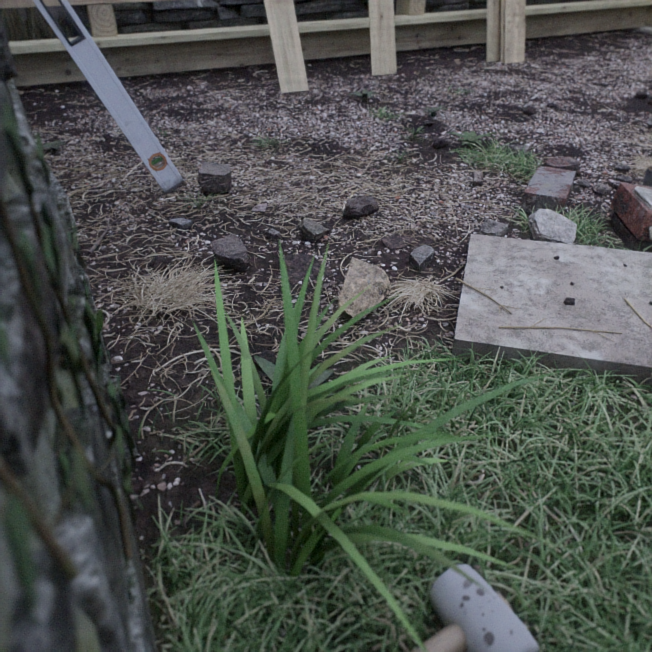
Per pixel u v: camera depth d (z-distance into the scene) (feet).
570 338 3.271
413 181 5.636
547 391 2.957
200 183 5.235
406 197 5.299
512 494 2.354
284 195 5.343
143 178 5.755
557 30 12.252
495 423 2.849
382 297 3.716
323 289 3.993
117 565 1.527
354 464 2.545
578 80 9.169
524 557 2.191
